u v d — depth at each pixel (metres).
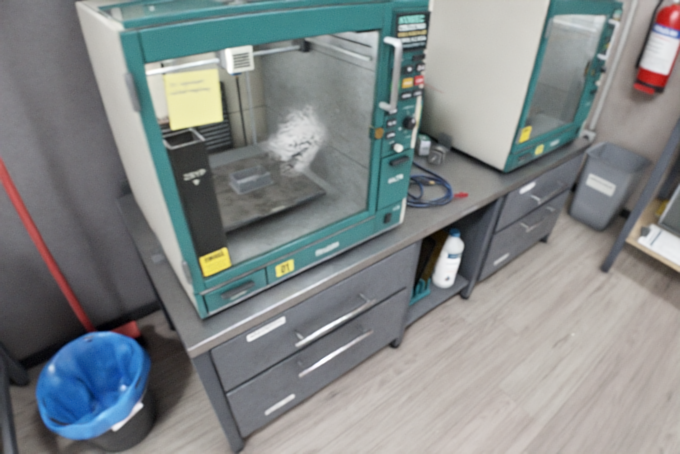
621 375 1.287
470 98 1.258
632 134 1.873
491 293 1.601
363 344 1.170
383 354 1.361
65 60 0.892
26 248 1.061
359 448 1.104
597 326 1.464
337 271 0.897
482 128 1.265
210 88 0.537
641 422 1.144
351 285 0.954
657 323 1.471
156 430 1.120
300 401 1.114
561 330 1.450
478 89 1.220
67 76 0.915
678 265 1.426
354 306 1.017
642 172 1.781
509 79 1.120
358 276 0.952
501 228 1.369
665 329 1.445
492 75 1.160
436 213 1.091
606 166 1.781
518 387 1.262
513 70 1.098
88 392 1.084
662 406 1.182
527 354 1.366
